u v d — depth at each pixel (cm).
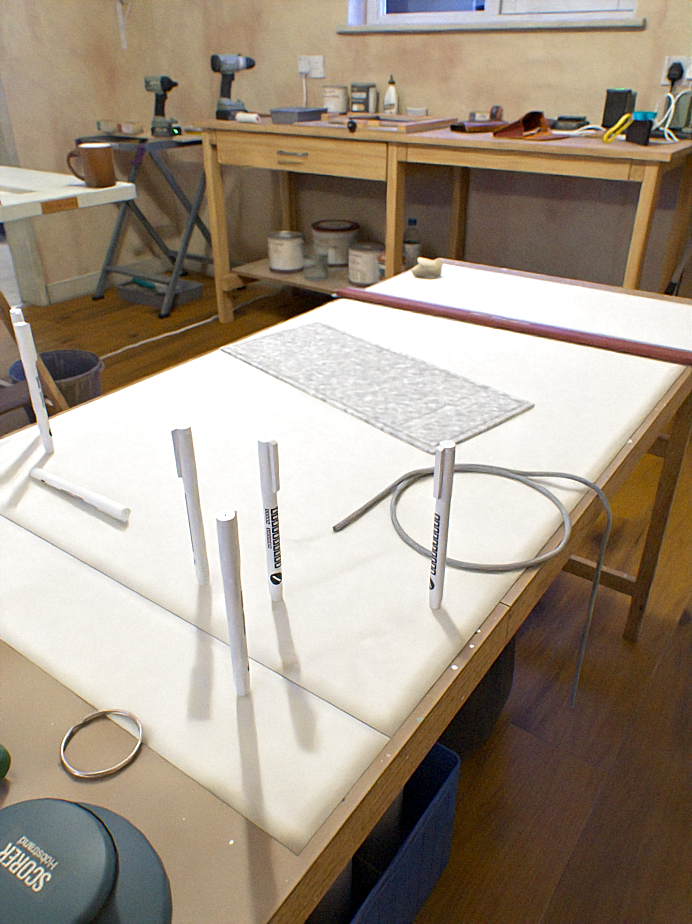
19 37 312.6
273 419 80.1
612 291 123.8
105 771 40.4
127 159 373.8
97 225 370.6
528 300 119.0
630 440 75.9
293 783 40.1
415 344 100.9
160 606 53.1
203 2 341.3
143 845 33.9
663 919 104.2
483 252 309.6
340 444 75.0
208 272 410.8
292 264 316.4
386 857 102.6
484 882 108.9
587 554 180.3
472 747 121.5
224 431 77.6
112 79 354.0
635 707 138.1
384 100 295.9
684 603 164.2
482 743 125.5
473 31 275.3
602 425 78.8
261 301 365.2
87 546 59.5
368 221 337.0
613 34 248.8
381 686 46.3
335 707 44.8
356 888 105.9
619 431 77.6
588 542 184.8
